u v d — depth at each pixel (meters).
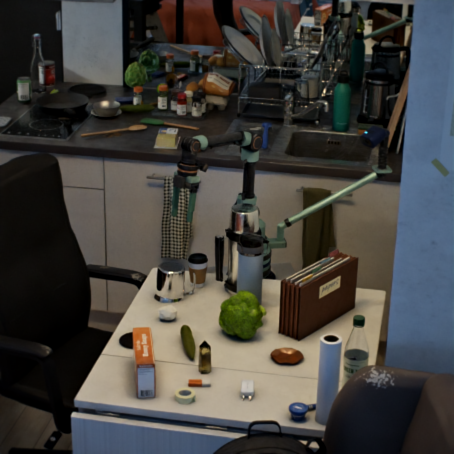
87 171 4.604
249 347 3.390
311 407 3.068
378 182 4.383
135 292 4.779
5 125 4.758
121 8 5.206
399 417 2.703
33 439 4.206
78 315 3.900
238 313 3.379
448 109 2.606
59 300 3.807
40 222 3.759
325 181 4.423
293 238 4.543
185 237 4.578
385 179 4.351
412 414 2.698
